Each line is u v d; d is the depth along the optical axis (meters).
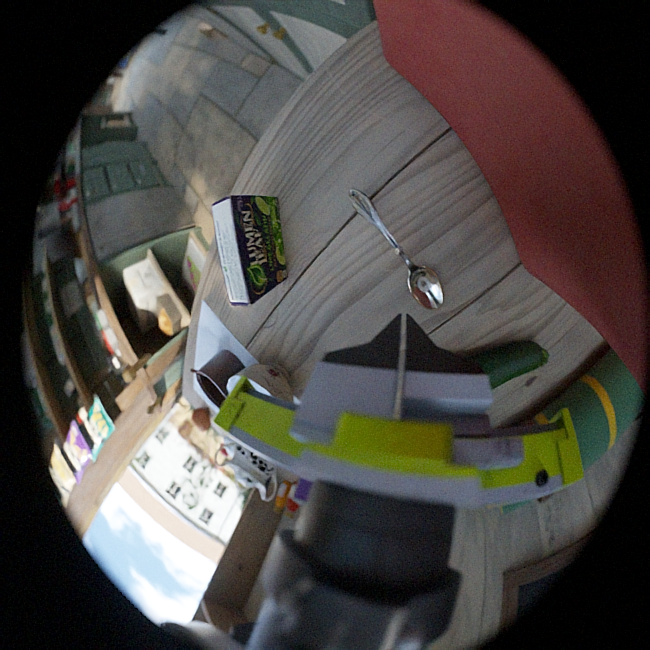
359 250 0.173
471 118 0.062
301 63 0.300
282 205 0.170
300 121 0.123
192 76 0.447
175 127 0.697
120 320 0.730
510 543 0.108
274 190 0.164
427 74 0.057
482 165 0.092
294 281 0.208
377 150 0.124
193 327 0.323
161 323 0.775
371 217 0.147
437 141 0.104
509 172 0.067
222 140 0.752
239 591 0.257
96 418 0.220
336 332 0.223
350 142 0.126
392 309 0.190
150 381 0.501
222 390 0.255
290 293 0.216
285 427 0.075
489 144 0.066
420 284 0.169
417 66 0.055
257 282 0.153
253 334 0.268
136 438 0.584
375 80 0.088
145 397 0.543
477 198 0.115
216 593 0.197
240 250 0.128
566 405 0.114
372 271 0.178
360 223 0.160
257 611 0.195
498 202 0.104
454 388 0.058
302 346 0.249
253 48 0.294
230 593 0.229
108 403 0.549
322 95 0.106
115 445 0.360
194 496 7.731
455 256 0.147
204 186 0.931
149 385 0.506
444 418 0.060
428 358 0.075
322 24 0.092
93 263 0.346
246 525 0.481
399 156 0.122
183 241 0.991
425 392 0.061
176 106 0.589
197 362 0.387
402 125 0.106
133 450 0.564
